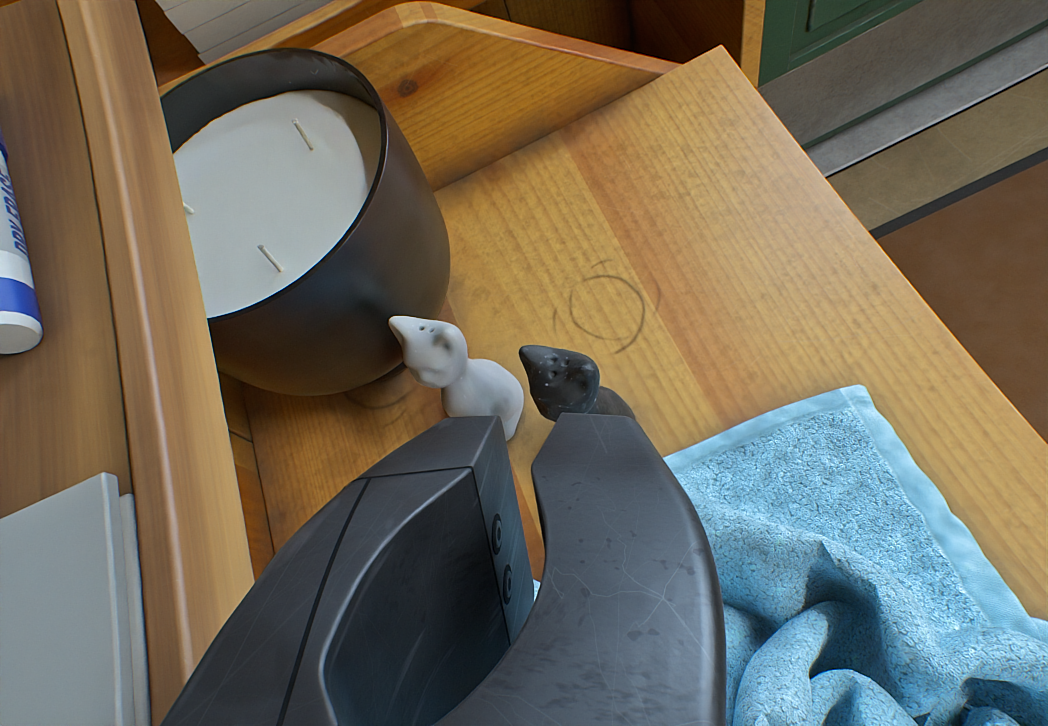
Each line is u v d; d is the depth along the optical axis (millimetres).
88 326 223
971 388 356
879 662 293
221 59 444
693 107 468
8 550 183
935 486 335
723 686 79
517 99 456
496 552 138
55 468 203
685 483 364
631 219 445
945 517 326
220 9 443
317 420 443
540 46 430
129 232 209
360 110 359
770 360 386
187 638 154
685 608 86
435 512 115
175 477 174
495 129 470
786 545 298
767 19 1036
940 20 1184
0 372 223
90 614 171
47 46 284
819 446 352
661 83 483
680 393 391
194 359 208
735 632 319
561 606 89
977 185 1233
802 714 258
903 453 343
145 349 190
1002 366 1104
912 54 1226
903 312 379
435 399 428
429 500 113
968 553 315
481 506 128
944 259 1192
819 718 278
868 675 300
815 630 292
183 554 164
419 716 119
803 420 358
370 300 321
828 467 348
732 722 306
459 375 336
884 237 1233
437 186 493
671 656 81
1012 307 1135
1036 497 331
